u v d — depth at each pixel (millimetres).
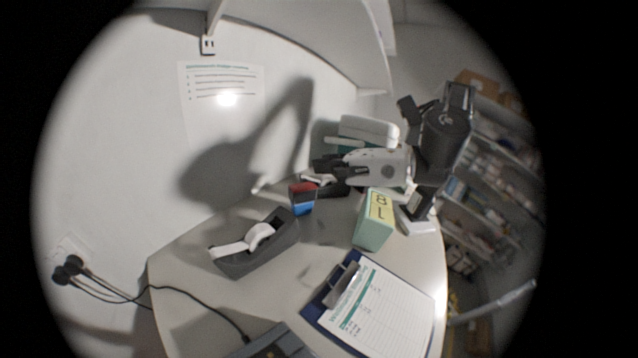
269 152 370
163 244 225
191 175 232
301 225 291
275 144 371
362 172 169
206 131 211
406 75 536
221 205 328
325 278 194
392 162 132
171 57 71
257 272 204
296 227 223
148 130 121
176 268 190
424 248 208
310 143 494
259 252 194
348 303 152
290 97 313
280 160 419
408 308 120
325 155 263
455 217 721
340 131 416
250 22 97
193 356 79
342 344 106
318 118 453
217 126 223
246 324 135
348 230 275
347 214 317
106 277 93
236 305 156
